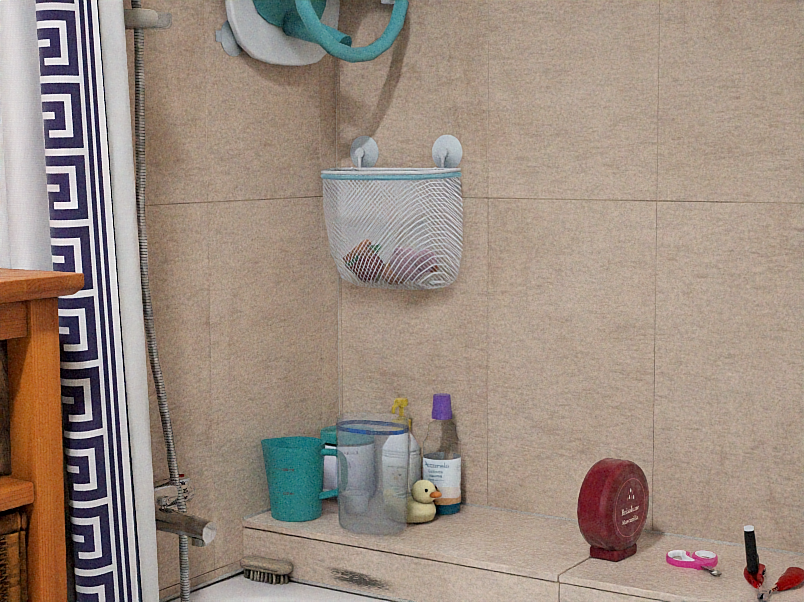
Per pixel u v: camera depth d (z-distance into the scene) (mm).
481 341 2453
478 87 2410
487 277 2435
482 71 2403
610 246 2306
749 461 2214
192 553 2310
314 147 2523
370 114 2532
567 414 2377
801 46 2111
